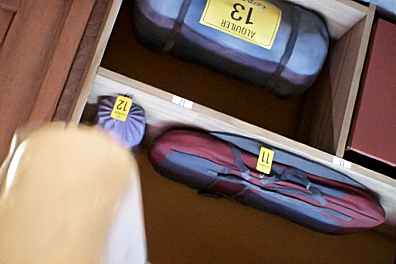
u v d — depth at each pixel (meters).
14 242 0.066
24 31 2.198
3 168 0.075
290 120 2.284
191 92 2.219
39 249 0.066
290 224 2.191
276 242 2.164
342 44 2.142
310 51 2.012
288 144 1.868
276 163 1.911
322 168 1.903
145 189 2.101
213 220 2.130
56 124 2.090
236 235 2.137
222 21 1.978
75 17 2.180
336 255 2.204
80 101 1.747
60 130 0.078
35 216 0.069
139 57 2.205
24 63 2.172
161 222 2.087
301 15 2.070
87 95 1.756
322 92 2.159
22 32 2.196
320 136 2.046
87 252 0.068
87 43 2.181
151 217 2.083
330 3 2.041
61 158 0.074
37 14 2.223
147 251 2.054
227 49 1.998
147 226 2.073
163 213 2.096
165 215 2.096
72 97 2.124
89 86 1.763
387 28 2.028
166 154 1.905
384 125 1.942
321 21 2.084
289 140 1.871
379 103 1.956
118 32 2.208
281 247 2.164
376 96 1.959
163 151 1.905
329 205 1.935
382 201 2.024
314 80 2.092
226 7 1.981
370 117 1.937
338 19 2.098
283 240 2.171
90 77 1.770
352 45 2.061
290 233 2.183
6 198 0.071
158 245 2.067
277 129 2.263
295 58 2.012
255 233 2.154
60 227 0.069
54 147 0.075
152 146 1.978
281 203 1.961
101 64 2.166
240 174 1.900
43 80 2.102
